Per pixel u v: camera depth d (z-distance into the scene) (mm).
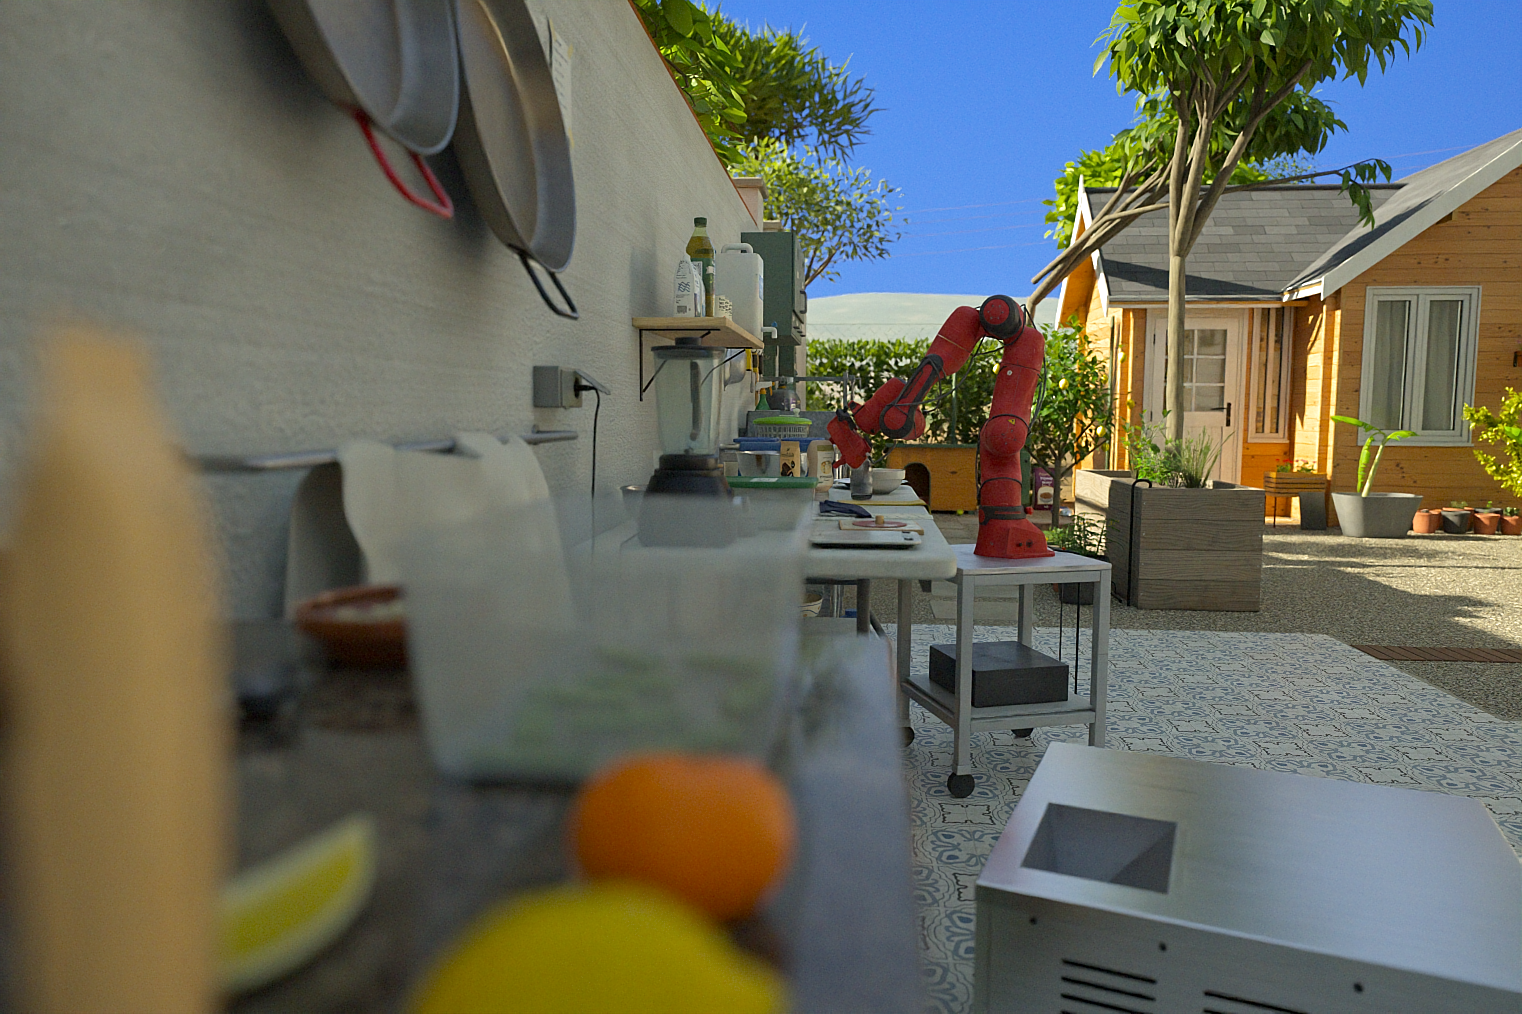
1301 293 8985
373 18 1115
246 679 559
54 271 728
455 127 1297
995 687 2725
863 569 1895
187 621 184
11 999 282
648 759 332
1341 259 8867
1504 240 8676
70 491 159
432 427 1375
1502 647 4418
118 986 170
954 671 2836
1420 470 8909
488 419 1581
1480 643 4490
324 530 1026
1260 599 5512
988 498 2812
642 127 2650
